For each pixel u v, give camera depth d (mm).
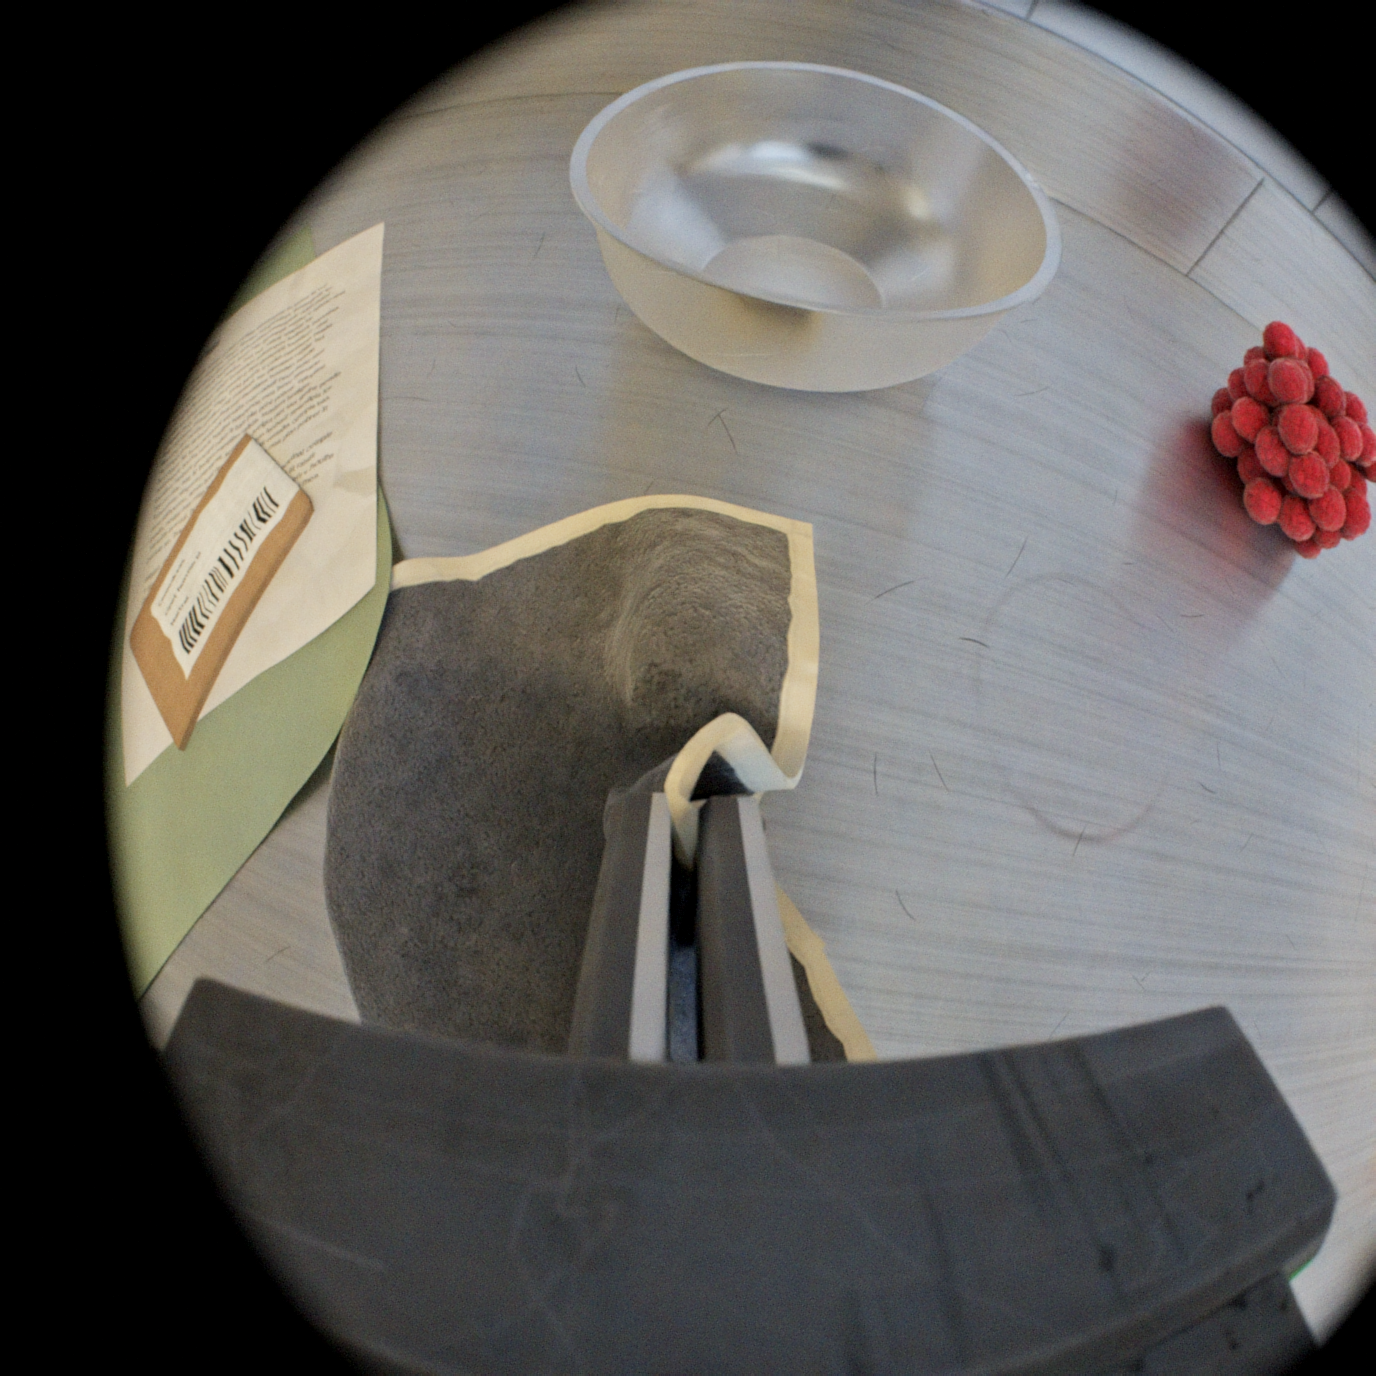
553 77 214
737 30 198
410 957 137
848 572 197
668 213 196
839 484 203
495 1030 139
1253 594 239
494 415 184
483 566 172
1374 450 195
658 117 162
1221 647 227
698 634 146
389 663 147
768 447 201
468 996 140
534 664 171
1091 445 232
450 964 141
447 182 202
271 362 165
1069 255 264
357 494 166
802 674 153
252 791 144
